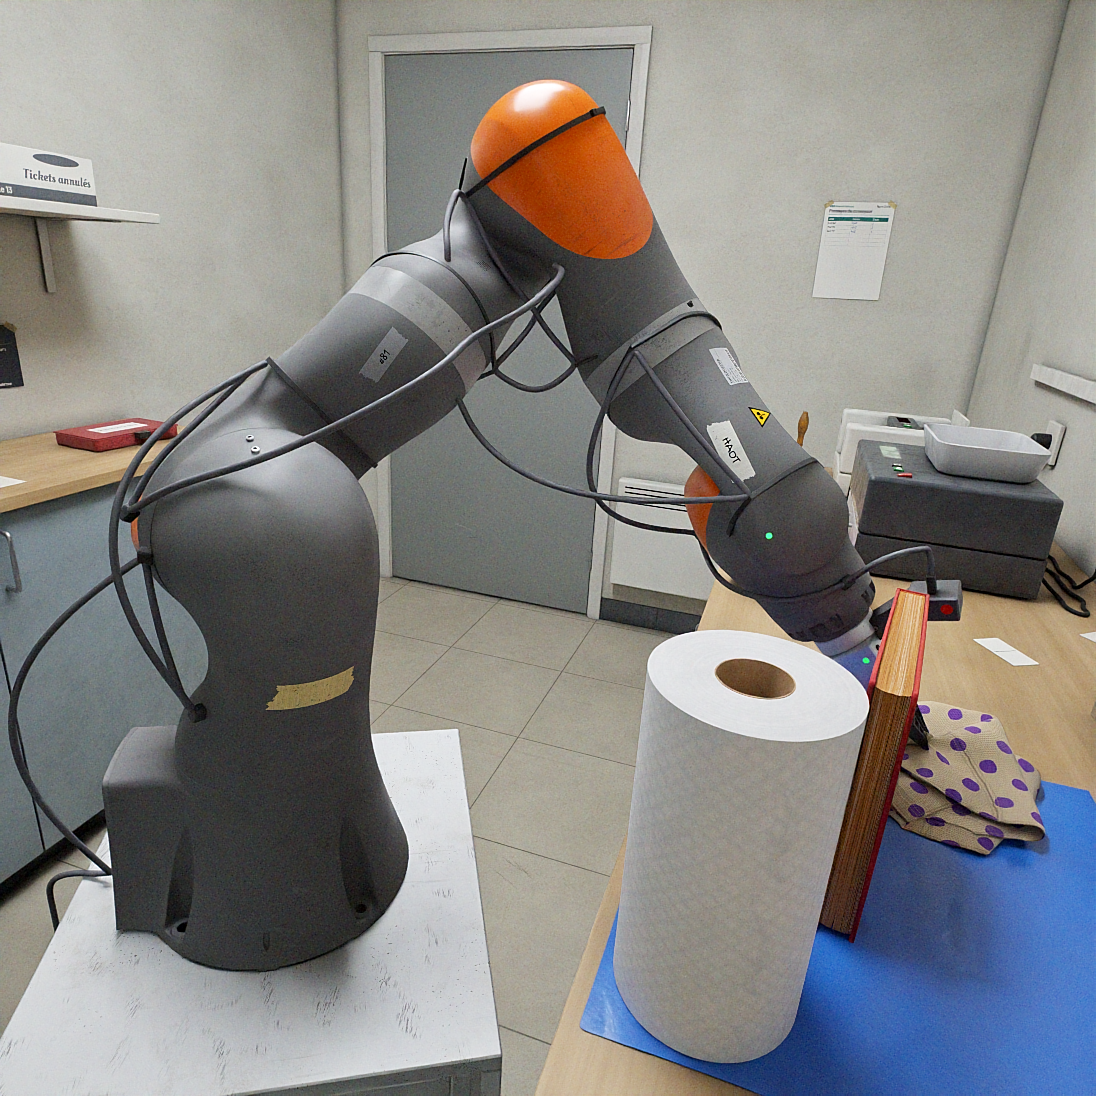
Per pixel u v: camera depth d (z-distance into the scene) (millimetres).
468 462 3152
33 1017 586
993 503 1157
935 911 571
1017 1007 498
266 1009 604
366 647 619
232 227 2449
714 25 2387
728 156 2487
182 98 2184
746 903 407
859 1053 460
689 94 2469
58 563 1583
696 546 2858
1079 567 1370
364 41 2757
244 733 589
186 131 2216
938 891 591
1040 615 1135
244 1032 585
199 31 2202
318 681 585
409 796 858
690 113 2485
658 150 2550
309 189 2779
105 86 1953
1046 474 1626
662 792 416
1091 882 610
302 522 541
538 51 2579
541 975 1538
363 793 686
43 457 1718
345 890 665
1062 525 1485
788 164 2438
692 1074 443
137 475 1715
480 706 2477
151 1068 555
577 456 2986
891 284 2448
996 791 683
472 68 2665
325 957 652
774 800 383
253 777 609
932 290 2416
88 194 1683
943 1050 465
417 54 2721
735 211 2531
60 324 1942
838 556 684
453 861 767
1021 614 1134
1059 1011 497
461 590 3368
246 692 569
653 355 667
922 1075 450
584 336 687
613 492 2981
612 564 2995
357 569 573
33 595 1541
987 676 939
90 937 657
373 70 2764
